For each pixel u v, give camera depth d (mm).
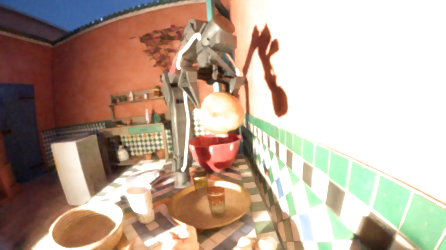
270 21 439
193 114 3032
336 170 215
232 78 381
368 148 156
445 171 54
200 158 781
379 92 132
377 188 132
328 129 244
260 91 690
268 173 640
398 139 110
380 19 105
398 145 110
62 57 2797
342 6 154
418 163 84
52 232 254
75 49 2788
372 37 124
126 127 2557
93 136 1868
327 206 236
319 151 266
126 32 2787
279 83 455
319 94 261
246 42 853
